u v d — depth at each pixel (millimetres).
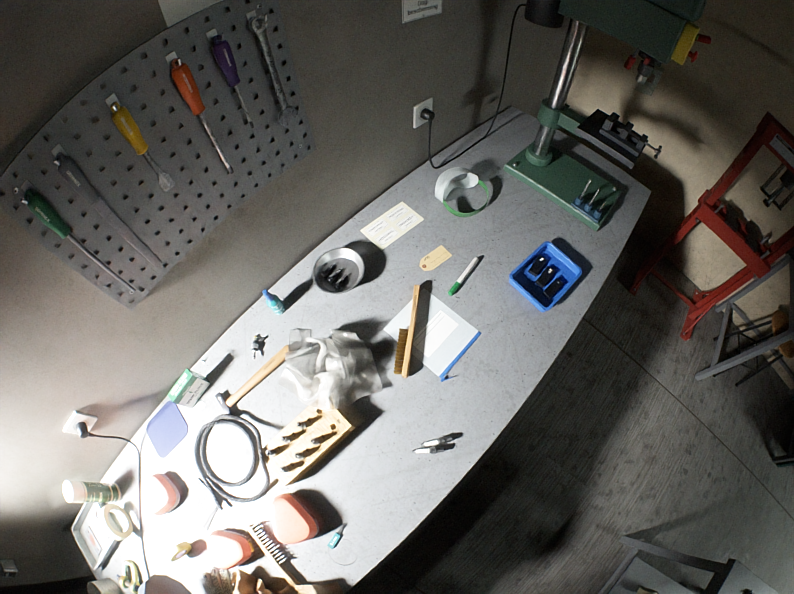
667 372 1701
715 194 1204
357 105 720
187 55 322
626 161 766
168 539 569
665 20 416
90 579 633
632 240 2123
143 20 226
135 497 605
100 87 243
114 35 205
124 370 582
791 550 946
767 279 1412
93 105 244
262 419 747
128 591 448
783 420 1476
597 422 1591
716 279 1791
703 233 1677
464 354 832
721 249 1624
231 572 552
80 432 466
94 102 242
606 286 1951
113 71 238
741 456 1413
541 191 1058
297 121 604
